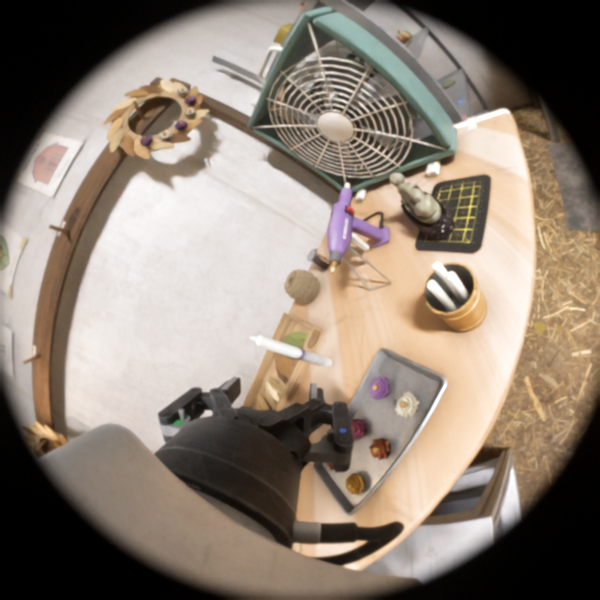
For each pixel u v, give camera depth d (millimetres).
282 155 649
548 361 402
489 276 208
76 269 405
